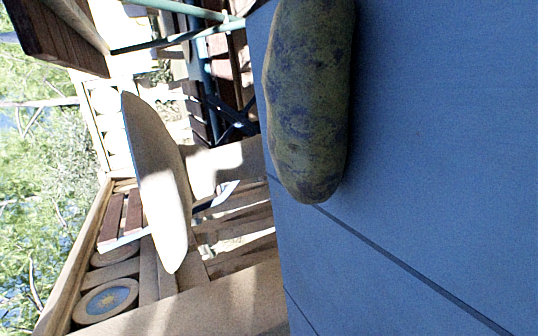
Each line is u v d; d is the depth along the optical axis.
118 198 1.198
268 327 0.545
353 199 0.145
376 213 0.131
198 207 0.966
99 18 1.618
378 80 0.110
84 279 0.880
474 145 0.082
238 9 1.696
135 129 0.508
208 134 0.927
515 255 0.080
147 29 1.712
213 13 0.744
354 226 0.150
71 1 0.473
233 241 5.267
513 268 0.081
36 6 0.383
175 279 0.772
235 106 1.366
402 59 0.098
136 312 0.627
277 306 0.591
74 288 0.825
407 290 0.124
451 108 0.086
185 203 0.598
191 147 0.688
